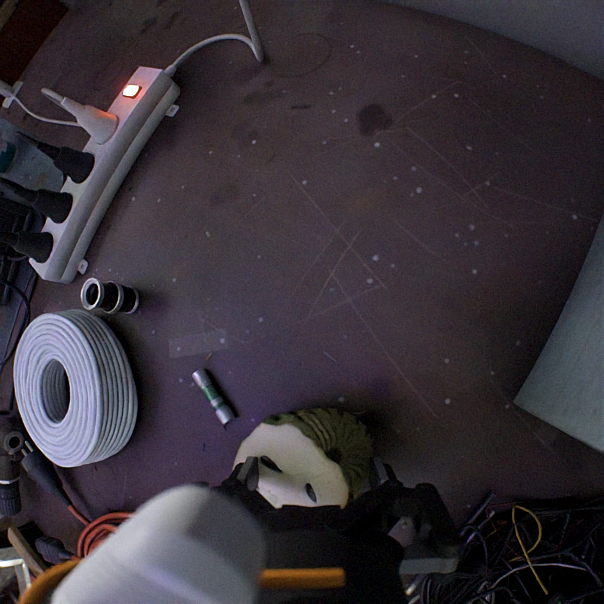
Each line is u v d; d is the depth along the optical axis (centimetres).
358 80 27.6
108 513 28.5
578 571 19.0
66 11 51.7
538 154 23.1
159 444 29.4
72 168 28.2
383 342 25.2
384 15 27.7
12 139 44.7
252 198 29.0
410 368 24.5
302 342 26.7
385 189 26.1
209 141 31.1
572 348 17.5
